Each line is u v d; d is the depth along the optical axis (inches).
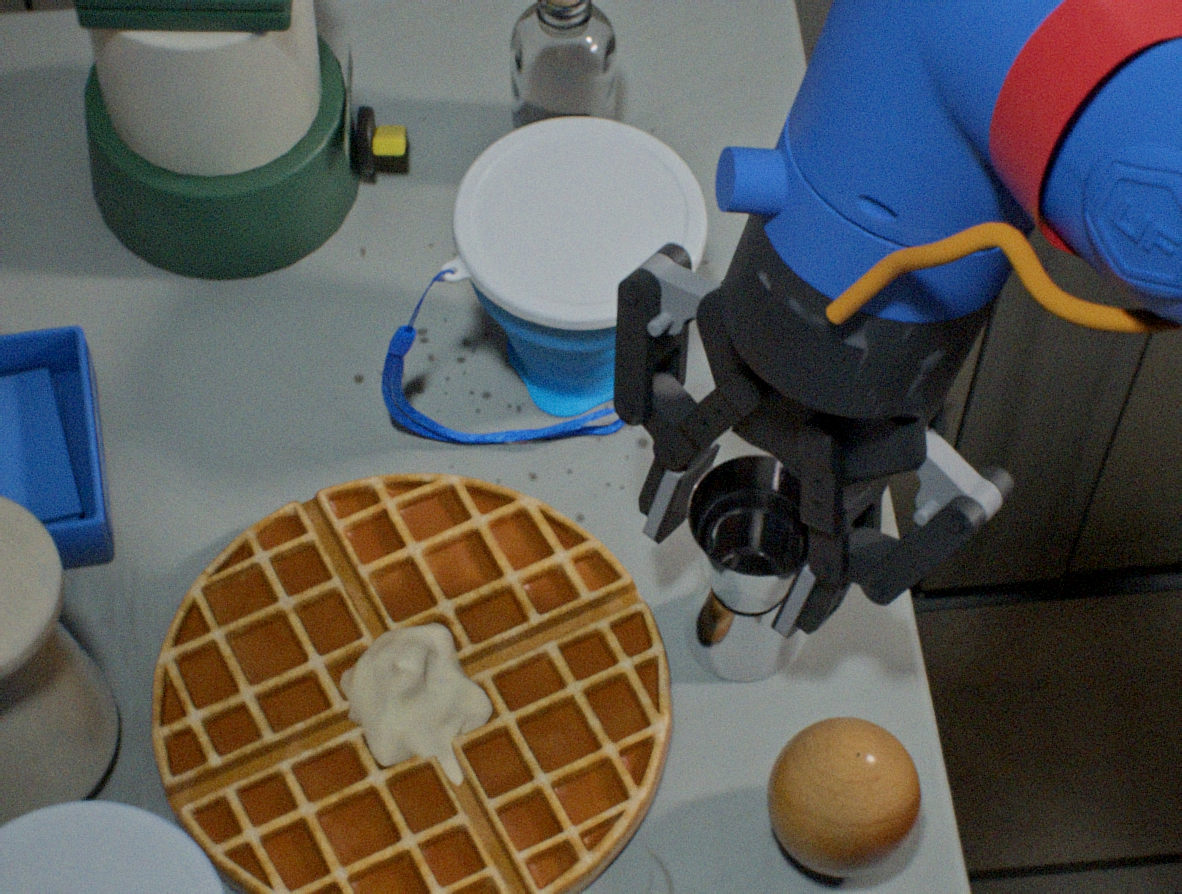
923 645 74.71
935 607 75.93
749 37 43.27
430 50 43.04
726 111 42.51
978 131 27.11
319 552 37.62
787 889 35.87
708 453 34.99
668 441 34.28
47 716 34.29
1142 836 71.93
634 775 36.15
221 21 36.60
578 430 39.36
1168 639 74.92
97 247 41.00
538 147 37.55
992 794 72.46
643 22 43.40
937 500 32.37
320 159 39.71
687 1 43.63
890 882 35.95
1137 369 65.66
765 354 30.87
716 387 33.28
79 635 37.64
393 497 38.29
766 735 37.01
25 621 32.22
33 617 32.28
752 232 30.59
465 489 38.17
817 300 29.87
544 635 37.26
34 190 41.52
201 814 35.76
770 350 30.77
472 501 38.04
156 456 39.14
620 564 37.57
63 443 38.68
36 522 33.01
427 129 42.24
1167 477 70.19
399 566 37.65
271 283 40.71
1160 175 25.38
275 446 39.25
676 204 37.09
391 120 42.32
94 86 40.08
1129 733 73.45
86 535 37.42
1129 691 74.09
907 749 36.94
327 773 36.10
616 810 35.65
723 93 42.69
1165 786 72.67
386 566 37.53
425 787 36.02
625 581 37.41
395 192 41.61
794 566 36.22
